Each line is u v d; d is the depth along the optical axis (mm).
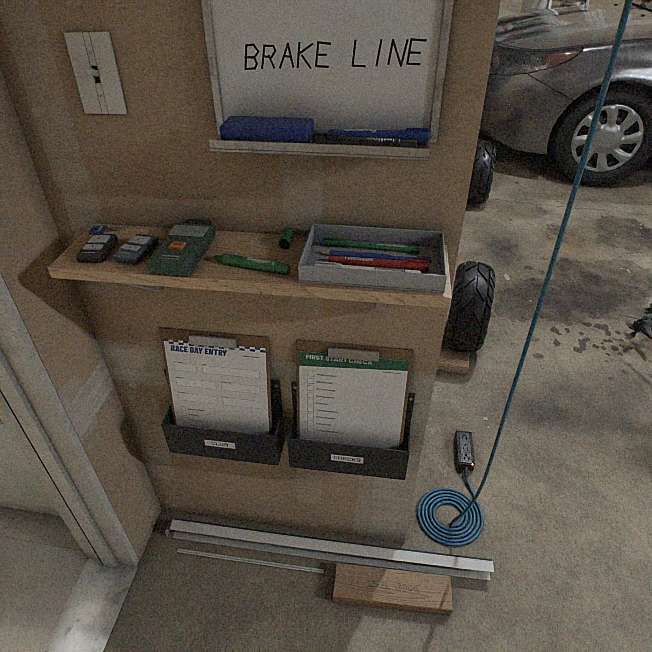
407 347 977
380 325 954
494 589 1313
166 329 1035
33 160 841
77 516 1203
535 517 1473
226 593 1313
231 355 1041
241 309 978
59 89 759
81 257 787
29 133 811
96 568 1353
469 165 744
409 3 620
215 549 1408
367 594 1273
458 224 805
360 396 1043
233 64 695
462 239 2762
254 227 862
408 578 1303
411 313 926
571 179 3307
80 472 1097
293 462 1134
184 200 849
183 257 754
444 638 1222
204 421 1137
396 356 988
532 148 3227
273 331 1001
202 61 706
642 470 1592
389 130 701
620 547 1394
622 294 2350
